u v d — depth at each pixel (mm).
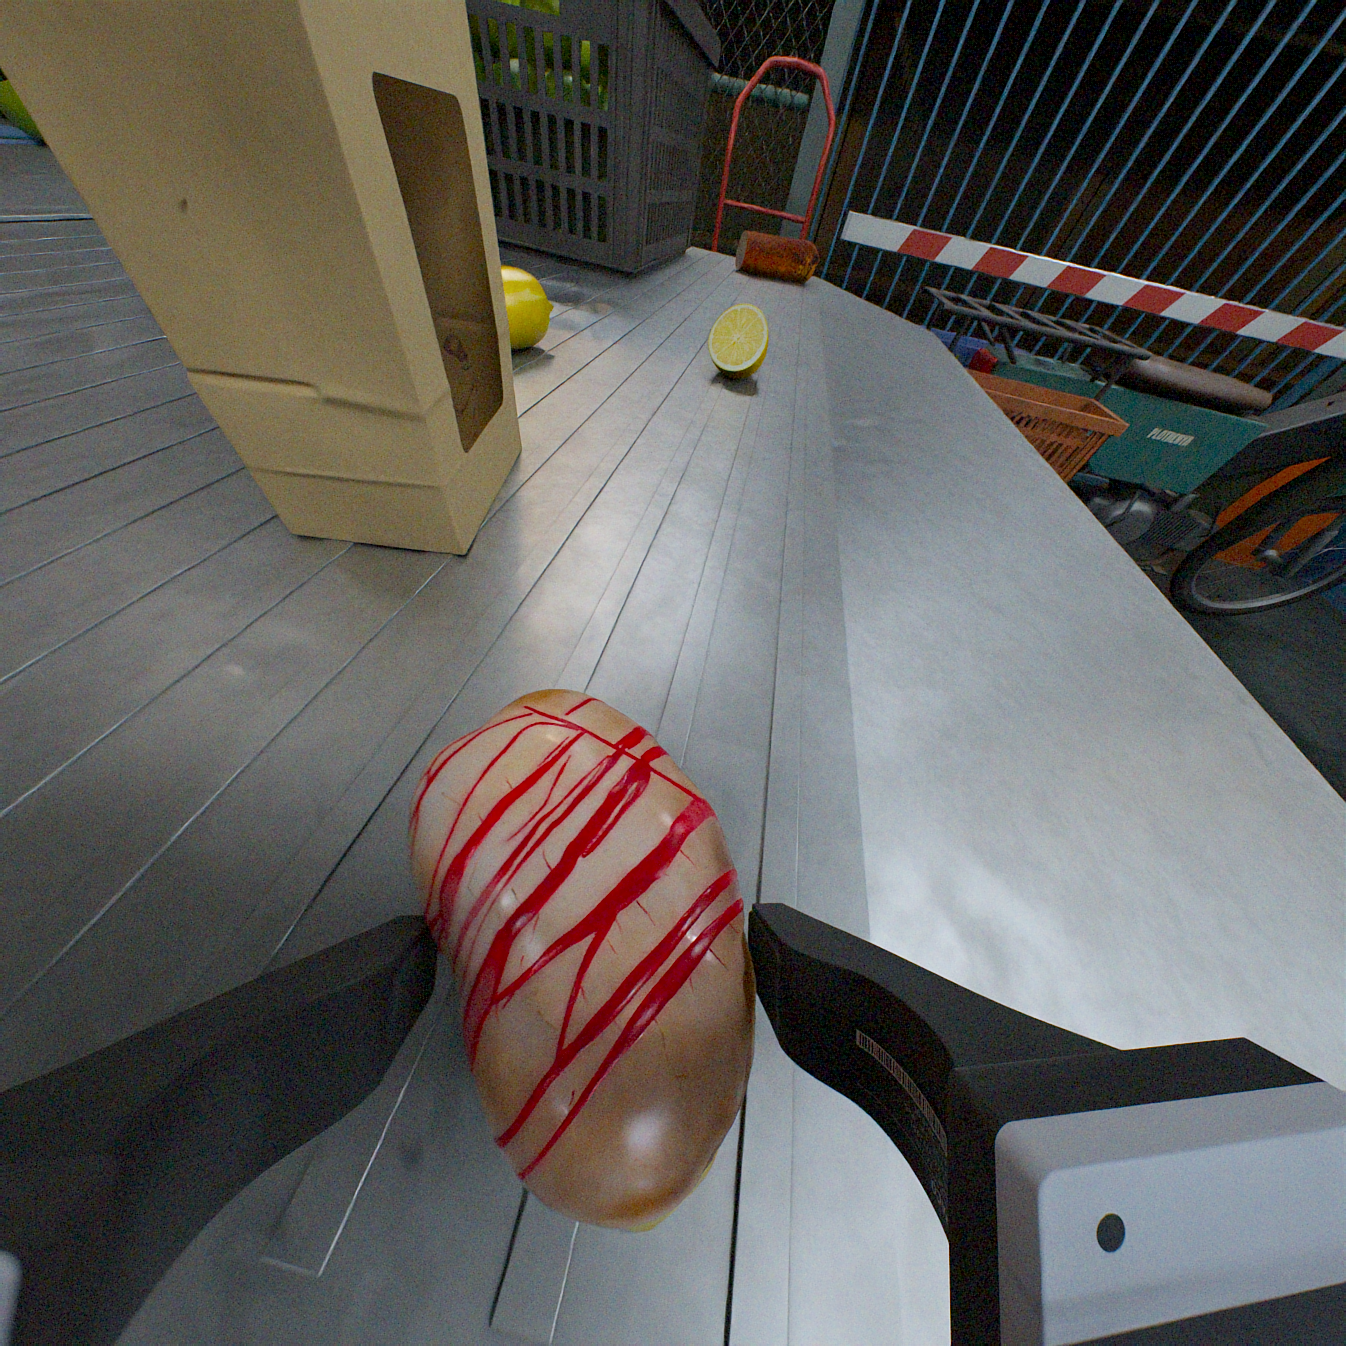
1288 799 247
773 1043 107
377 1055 74
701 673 181
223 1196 57
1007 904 148
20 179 507
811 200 1712
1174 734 253
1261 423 1265
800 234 1796
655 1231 86
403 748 141
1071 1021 130
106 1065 52
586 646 181
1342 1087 145
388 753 139
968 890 147
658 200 720
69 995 95
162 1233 50
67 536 176
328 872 116
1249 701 314
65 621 151
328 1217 81
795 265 935
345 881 116
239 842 118
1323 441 1305
